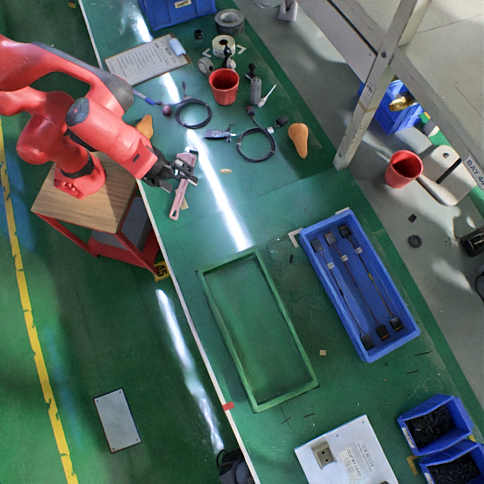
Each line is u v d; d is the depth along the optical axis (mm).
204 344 932
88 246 1715
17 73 637
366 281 975
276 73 1258
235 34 1329
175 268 1006
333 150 1136
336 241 1004
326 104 1205
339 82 1242
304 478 808
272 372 896
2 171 2068
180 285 989
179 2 1283
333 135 1158
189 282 991
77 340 1705
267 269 1001
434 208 1060
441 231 1033
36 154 910
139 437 1544
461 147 583
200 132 1167
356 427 836
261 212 1062
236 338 929
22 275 1827
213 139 1153
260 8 1400
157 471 1491
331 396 878
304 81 1244
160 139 1161
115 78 705
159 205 1076
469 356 902
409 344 919
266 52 1299
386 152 1133
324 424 854
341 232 1015
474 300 956
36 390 1617
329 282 934
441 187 1061
